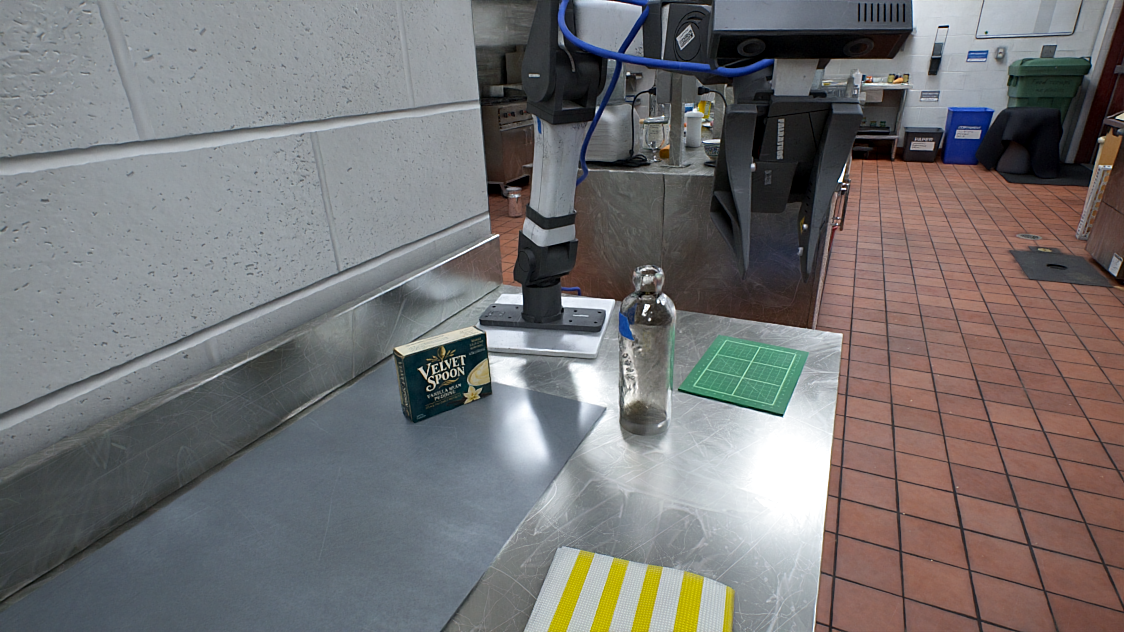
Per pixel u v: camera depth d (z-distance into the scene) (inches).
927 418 85.05
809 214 17.02
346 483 23.66
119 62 20.90
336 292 31.65
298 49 27.36
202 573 19.63
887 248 158.52
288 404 28.07
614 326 37.10
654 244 82.07
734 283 79.23
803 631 17.17
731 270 78.73
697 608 17.39
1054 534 64.20
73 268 20.56
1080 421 83.28
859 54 15.25
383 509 22.21
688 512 21.76
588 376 31.33
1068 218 180.60
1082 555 61.45
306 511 22.24
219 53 24.07
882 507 68.76
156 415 22.48
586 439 26.17
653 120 95.97
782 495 22.45
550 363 32.80
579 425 26.94
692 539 20.54
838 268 145.03
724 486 23.02
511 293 42.89
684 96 76.44
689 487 23.03
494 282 43.53
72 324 20.78
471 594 18.68
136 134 21.73
